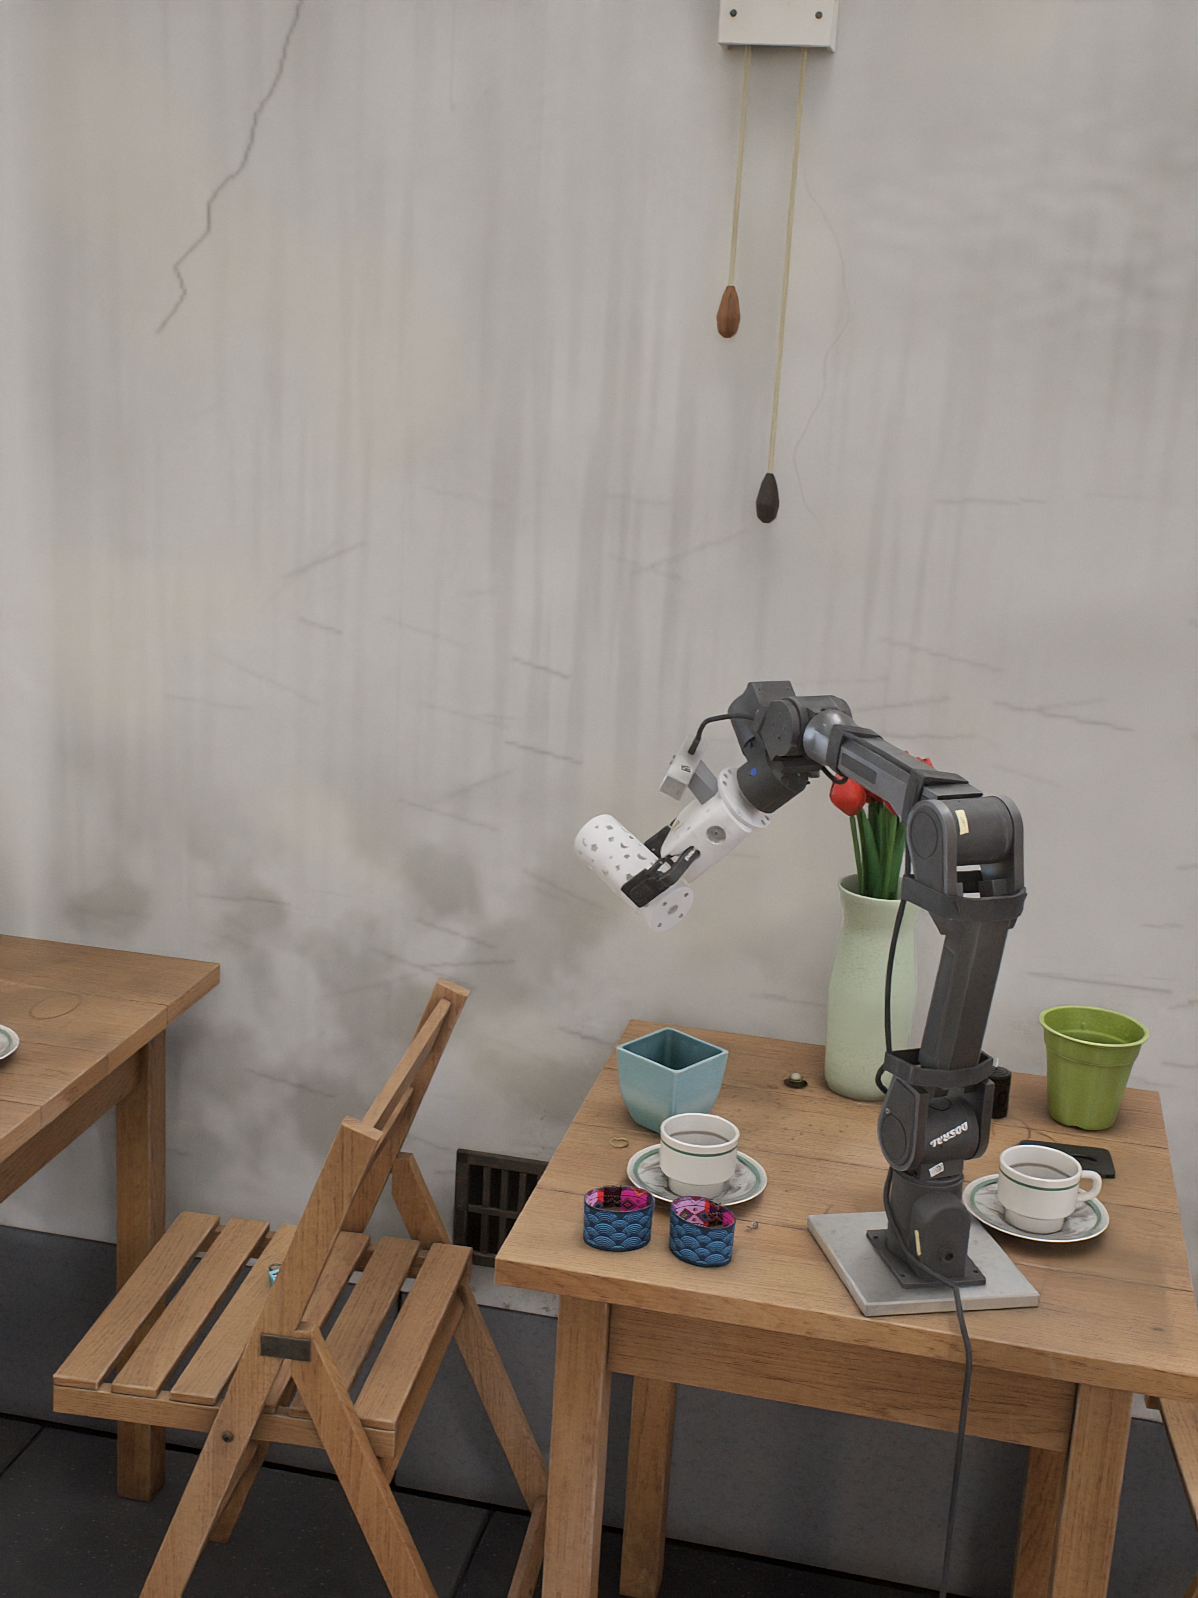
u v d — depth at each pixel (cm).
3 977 232.9
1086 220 200.3
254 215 219.8
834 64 202.0
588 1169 190.9
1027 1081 219.4
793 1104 209.3
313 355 222.3
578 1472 182.2
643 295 212.3
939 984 165.5
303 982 242.8
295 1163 249.6
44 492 234.1
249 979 244.4
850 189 204.7
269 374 224.1
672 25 204.7
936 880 161.8
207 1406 196.3
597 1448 181.1
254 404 225.4
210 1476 195.5
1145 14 194.4
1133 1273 176.8
